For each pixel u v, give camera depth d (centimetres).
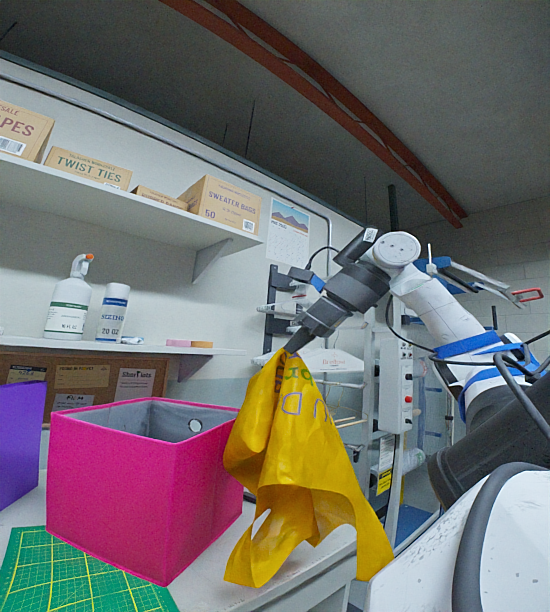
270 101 164.9
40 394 60.5
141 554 34.1
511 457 15.3
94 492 39.4
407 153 202.4
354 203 290.1
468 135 179.8
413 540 128.9
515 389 15.1
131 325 89.3
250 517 54.9
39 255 74.8
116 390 82.4
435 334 44.7
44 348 72.8
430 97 151.7
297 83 125.3
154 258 97.3
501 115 157.2
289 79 123.1
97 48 122.7
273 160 226.3
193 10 87.5
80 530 38.3
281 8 104.2
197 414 66.6
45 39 112.5
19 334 69.3
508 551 5.4
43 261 75.3
